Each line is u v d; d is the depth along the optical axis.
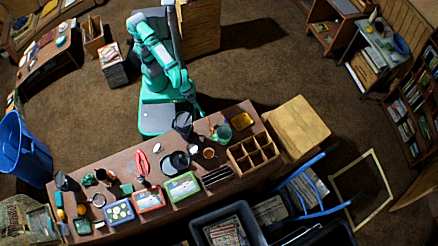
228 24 2.964
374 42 2.048
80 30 2.907
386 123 2.549
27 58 2.198
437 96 1.724
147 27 1.223
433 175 1.578
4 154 1.560
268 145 1.500
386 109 2.522
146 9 1.467
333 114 2.555
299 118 1.670
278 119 1.661
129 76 2.628
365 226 2.095
